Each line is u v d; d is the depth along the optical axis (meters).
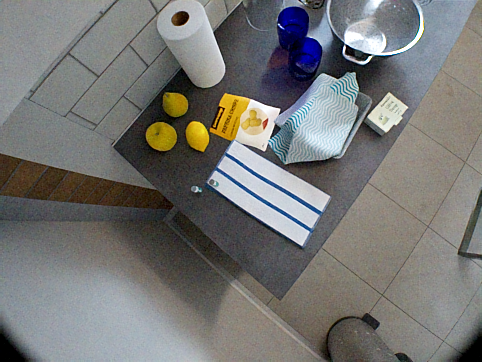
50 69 0.476
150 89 0.752
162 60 0.720
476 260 1.292
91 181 0.792
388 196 1.459
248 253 0.635
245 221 0.656
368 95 0.696
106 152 0.772
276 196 0.659
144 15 0.582
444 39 0.707
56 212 0.737
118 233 0.994
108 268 0.755
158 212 1.393
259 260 0.628
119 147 0.758
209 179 0.693
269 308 1.395
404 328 1.266
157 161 0.730
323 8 0.786
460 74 1.576
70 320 0.492
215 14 0.779
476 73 1.562
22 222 0.634
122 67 0.622
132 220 1.194
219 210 0.672
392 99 0.650
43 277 0.537
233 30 0.808
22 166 0.553
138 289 0.772
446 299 1.268
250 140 0.703
